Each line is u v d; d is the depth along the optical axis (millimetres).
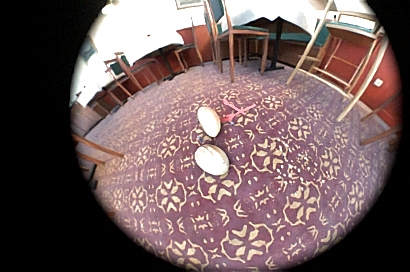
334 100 440
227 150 290
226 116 418
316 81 704
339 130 257
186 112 463
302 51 748
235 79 744
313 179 160
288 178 189
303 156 230
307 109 403
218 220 114
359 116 268
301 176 181
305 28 408
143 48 486
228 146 302
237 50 1444
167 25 764
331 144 225
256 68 980
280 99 487
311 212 84
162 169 216
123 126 388
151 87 1059
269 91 560
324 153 210
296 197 137
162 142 310
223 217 122
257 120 384
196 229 83
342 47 405
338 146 205
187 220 100
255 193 174
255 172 224
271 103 465
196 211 128
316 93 522
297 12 287
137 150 255
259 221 107
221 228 95
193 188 184
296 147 262
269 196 160
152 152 264
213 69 1094
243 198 166
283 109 421
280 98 494
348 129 240
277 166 227
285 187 170
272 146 284
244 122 382
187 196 161
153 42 520
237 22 591
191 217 110
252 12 381
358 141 167
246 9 404
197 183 199
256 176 213
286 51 972
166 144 304
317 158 207
